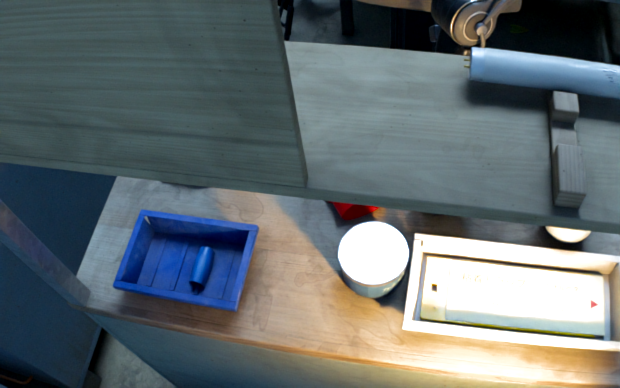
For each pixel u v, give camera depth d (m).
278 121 0.418
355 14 2.447
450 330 0.769
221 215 0.945
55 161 0.538
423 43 1.535
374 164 0.497
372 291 0.816
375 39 2.349
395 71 0.555
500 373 0.761
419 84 0.543
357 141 0.512
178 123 0.444
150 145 0.479
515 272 0.828
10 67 0.419
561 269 0.833
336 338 0.814
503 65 0.500
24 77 0.427
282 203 0.947
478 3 0.663
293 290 0.861
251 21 0.338
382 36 2.356
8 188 1.146
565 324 0.775
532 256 0.826
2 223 0.658
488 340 0.789
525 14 2.372
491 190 0.472
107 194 1.578
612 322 0.771
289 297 0.856
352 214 0.921
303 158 0.464
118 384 1.653
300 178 0.479
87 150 0.507
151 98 0.423
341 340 0.812
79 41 0.380
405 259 0.803
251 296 0.862
